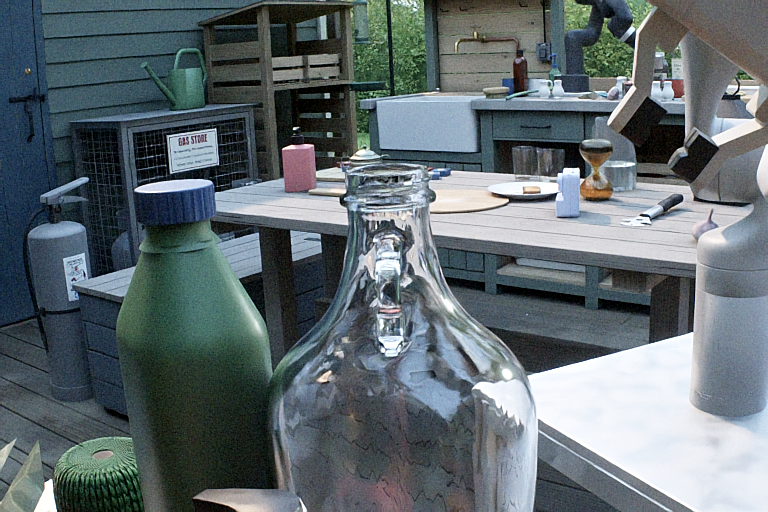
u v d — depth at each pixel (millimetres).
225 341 390
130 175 3658
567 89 3685
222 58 4360
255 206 2197
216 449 395
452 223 1862
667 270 1471
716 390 905
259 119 4290
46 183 3803
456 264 3962
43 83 3721
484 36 4226
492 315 3588
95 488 506
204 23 4329
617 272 1564
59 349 2789
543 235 1704
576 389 1012
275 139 4294
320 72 4573
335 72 4673
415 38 14910
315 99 4913
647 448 848
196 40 4419
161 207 386
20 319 3763
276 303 2457
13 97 3598
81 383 2832
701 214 1841
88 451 540
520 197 2095
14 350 3384
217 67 4397
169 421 386
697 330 920
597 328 3348
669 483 773
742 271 864
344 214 2025
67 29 3784
